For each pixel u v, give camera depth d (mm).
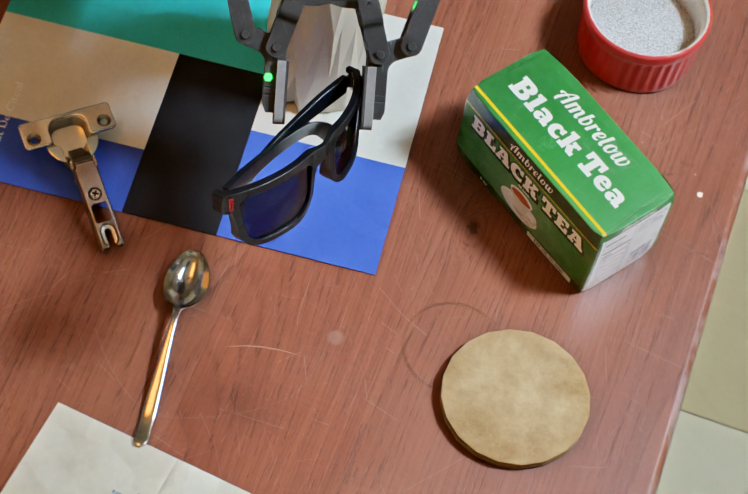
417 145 1261
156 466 1128
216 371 1164
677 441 1993
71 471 1122
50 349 1162
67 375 1154
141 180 1228
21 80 1259
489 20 1319
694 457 1985
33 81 1259
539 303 1208
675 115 1292
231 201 1008
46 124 1220
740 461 1988
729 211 1256
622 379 1186
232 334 1178
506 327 1197
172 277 1189
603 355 1193
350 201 1234
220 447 1139
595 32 1266
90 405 1145
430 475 1141
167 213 1217
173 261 1201
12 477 1117
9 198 1214
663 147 1278
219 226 1215
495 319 1200
